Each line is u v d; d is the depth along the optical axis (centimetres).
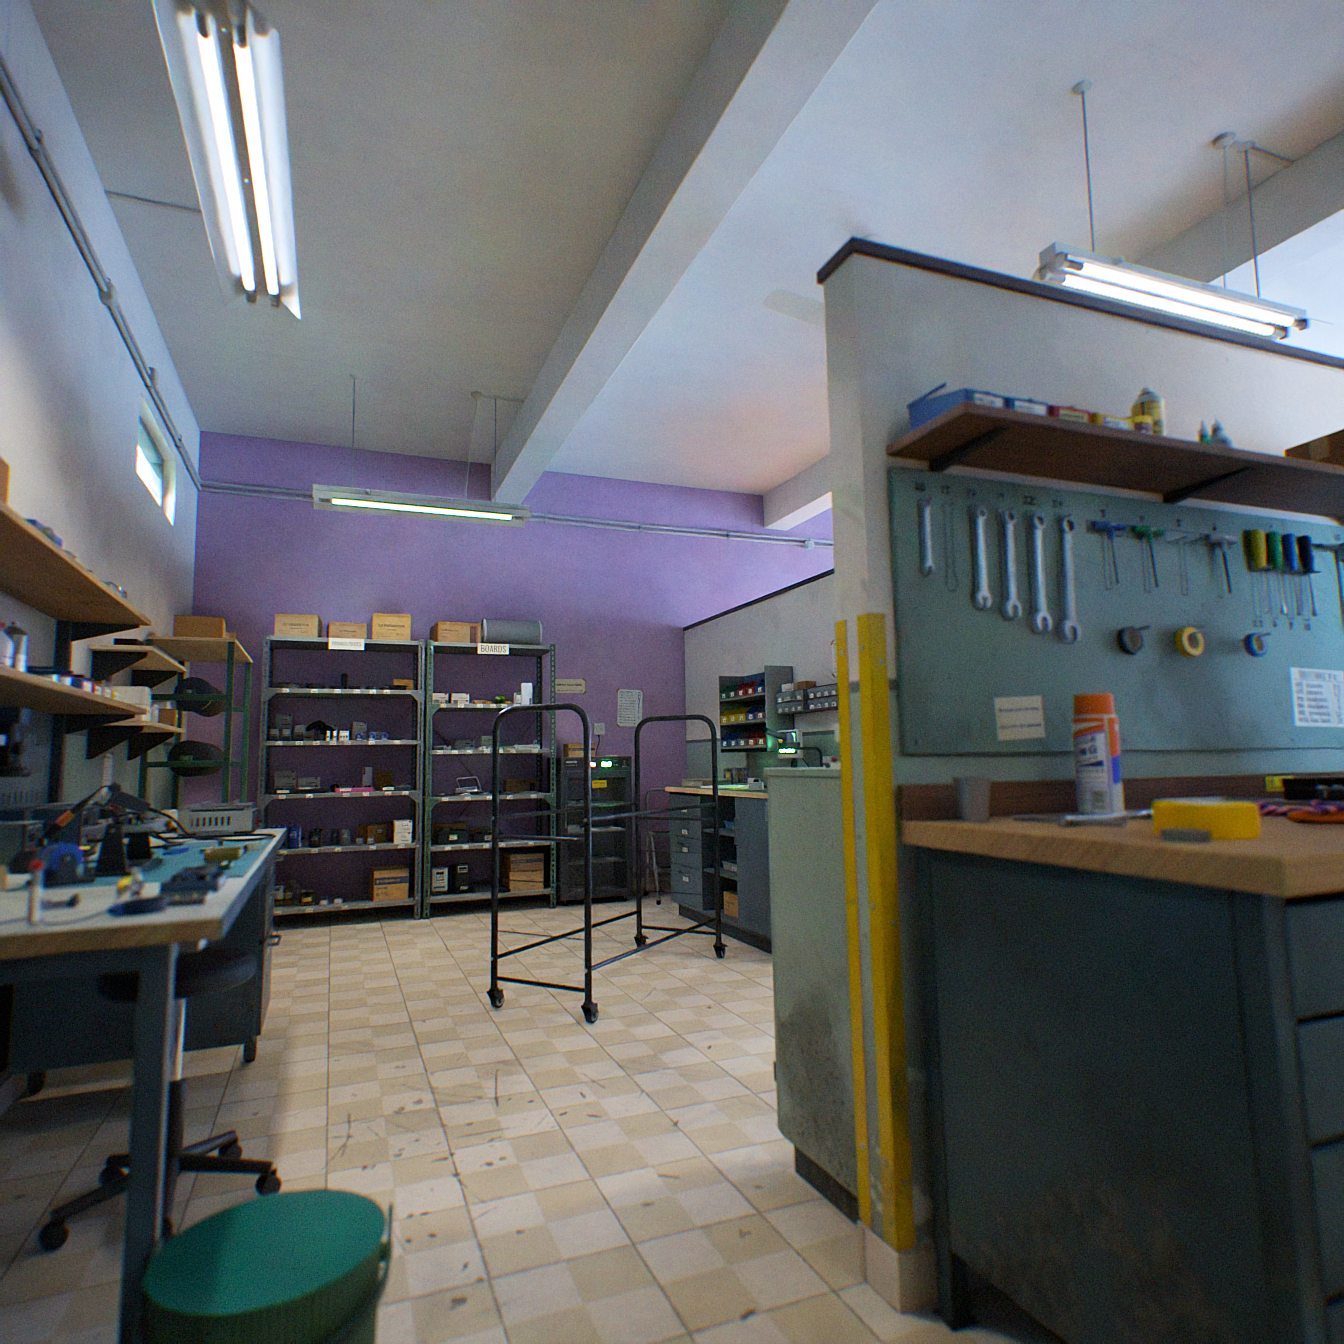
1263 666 211.5
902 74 288.9
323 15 263.0
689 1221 188.5
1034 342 196.9
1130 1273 120.0
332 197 346.1
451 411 556.5
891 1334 151.1
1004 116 308.8
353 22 265.5
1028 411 165.3
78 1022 243.5
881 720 169.5
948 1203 154.7
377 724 604.5
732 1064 284.1
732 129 272.0
